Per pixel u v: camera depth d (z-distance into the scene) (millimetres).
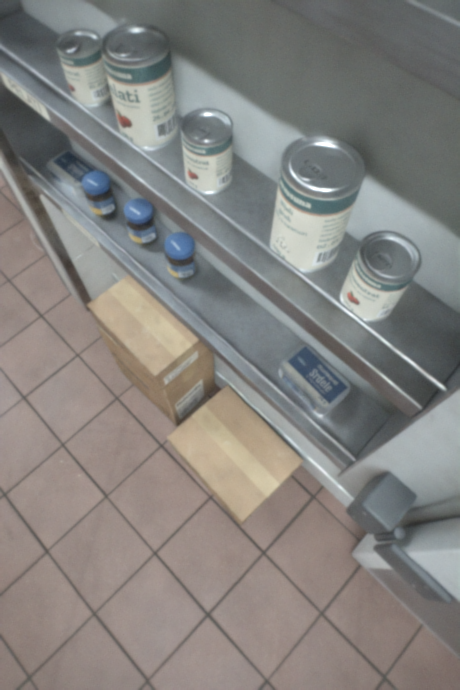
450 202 373
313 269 457
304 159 383
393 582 995
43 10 651
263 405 1168
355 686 1025
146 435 1291
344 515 1200
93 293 1426
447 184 364
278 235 437
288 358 694
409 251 387
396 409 672
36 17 681
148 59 441
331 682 1028
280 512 1202
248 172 522
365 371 425
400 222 428
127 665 1038
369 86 356
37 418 1307
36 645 1051
